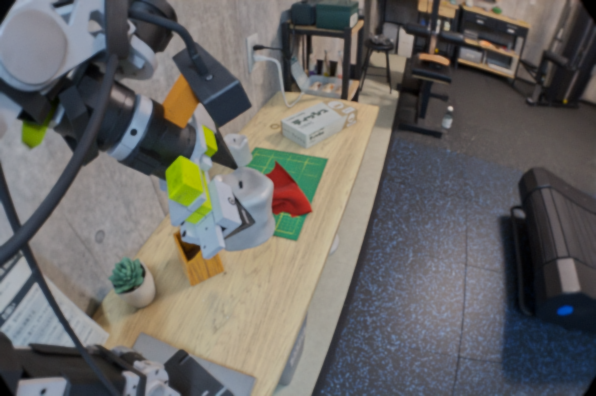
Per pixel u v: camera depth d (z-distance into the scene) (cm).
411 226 161.6
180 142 25.3
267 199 33.8
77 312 42.7
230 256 65.5
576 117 272.0
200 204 24.3
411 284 136.6
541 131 239.7
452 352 110.7
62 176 11.0
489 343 110.6
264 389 45.6
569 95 273.3
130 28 18.1
